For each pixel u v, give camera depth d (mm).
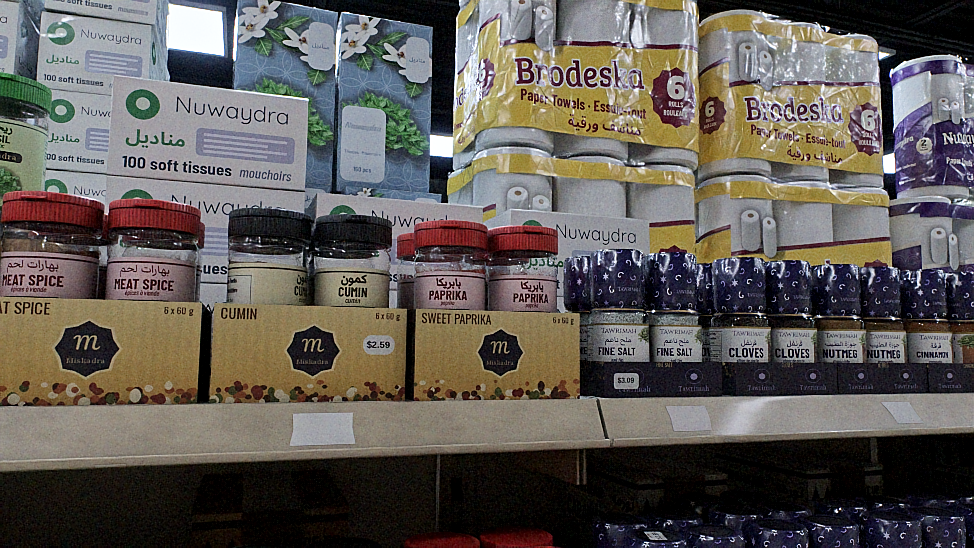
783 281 600
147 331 424
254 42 840
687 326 554
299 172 659
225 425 420
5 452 377
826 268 626
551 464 569
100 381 413
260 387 442
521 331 498
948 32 5049
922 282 656
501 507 845
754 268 584
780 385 574
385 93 890
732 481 860
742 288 582
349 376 462
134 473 719
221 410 424
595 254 555
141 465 390
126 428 402
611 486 724
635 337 538
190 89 633
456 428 464
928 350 647
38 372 403
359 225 478
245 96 649
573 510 800
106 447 393
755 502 622
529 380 497
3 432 382
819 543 533
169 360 427
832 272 623
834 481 759
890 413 591
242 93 648
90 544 700
